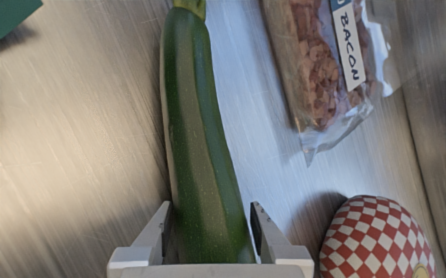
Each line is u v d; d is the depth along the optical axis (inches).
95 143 6.56
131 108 7.03
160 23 7.53
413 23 13.52
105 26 6.76
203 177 6.36
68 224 6.25
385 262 9.45
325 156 11.48
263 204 9.51
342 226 10.60
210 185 6.36
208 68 6.73
